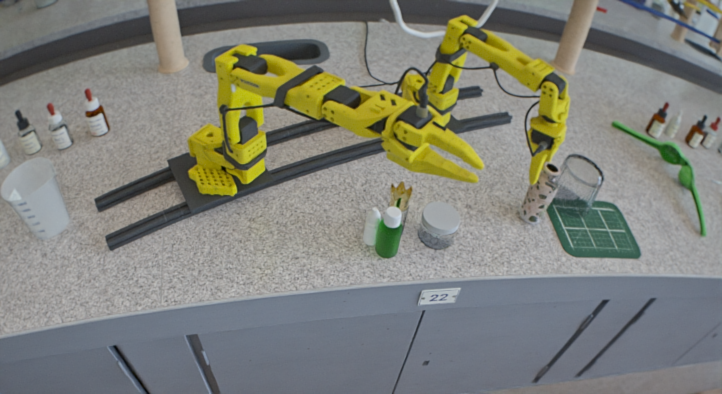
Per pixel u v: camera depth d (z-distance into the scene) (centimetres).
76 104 90.3
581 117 90.1
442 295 75.3
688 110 98.8
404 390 117.4
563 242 75.3
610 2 128.8
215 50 95.8
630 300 87.3
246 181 71.2
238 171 72.8
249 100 59.4
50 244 75.1
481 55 57.8
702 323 100.7
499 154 83.0
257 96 59.9
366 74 91.7
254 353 91.7
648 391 147.6
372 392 116.1
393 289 72.9
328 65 93.0
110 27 112.7
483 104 89.0
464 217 76.6
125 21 112.1
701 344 113.9
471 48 57.9
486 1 115.5
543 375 120.1
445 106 72.4
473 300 78.0
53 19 112.3
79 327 70.7
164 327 74.6
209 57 94.6
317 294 72.0
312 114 50.4
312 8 119.0
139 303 70.5
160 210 77.0
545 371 118.6
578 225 76.9
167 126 85.3
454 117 82.9
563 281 74.5
